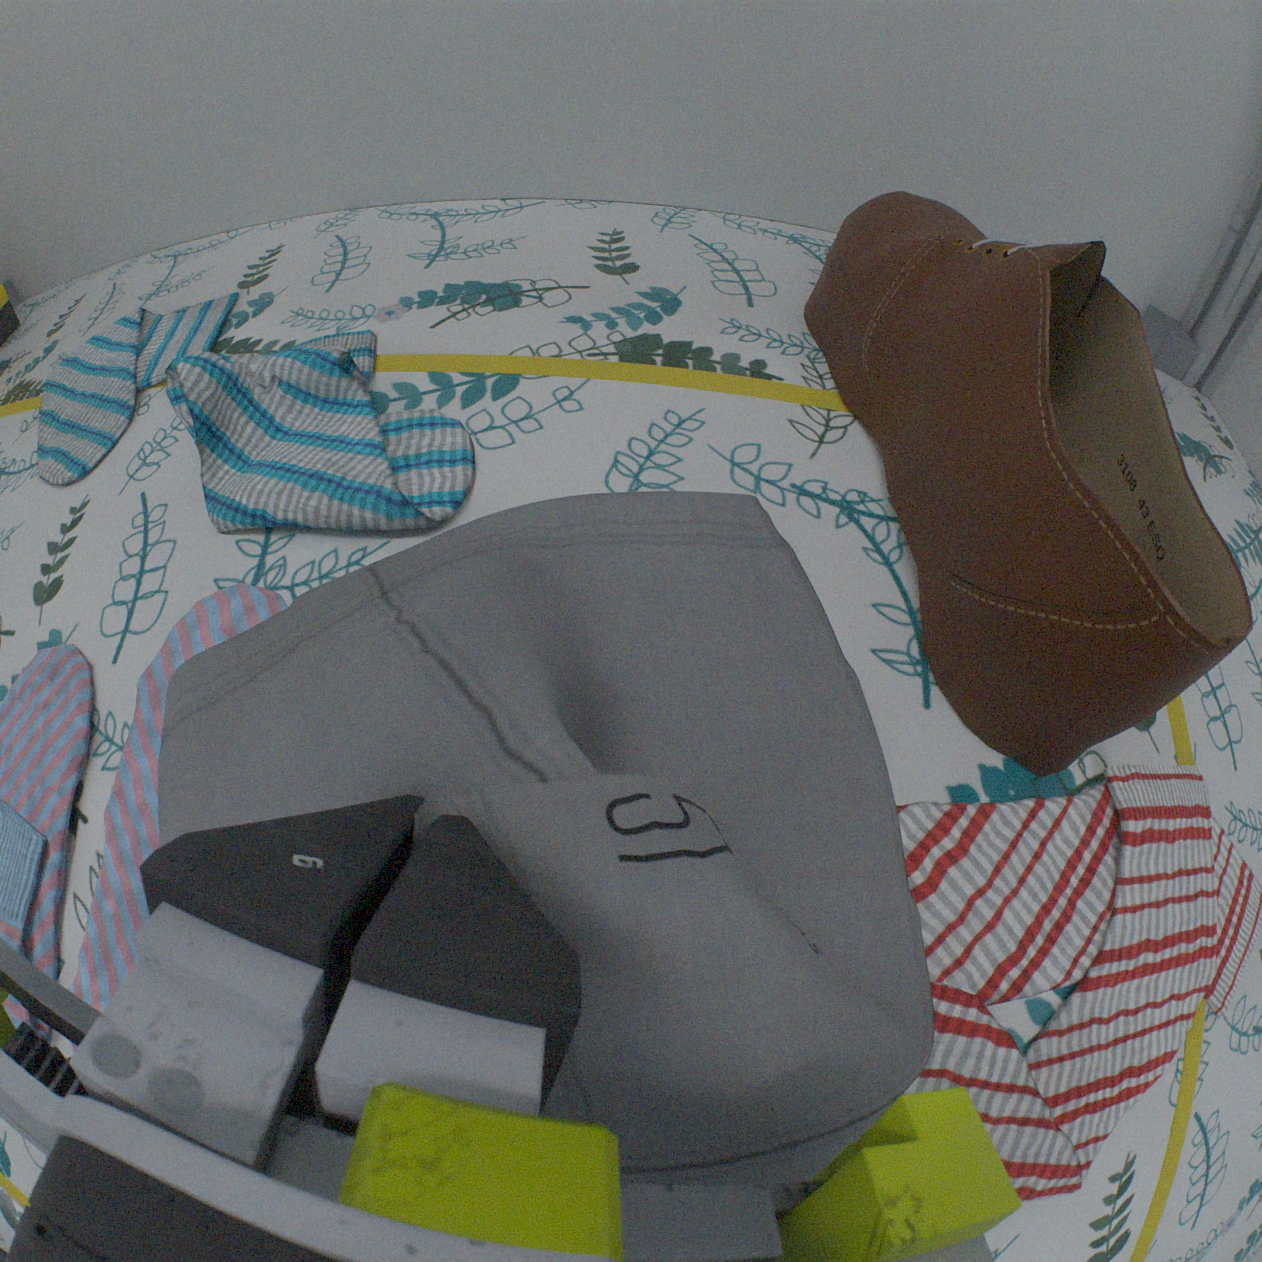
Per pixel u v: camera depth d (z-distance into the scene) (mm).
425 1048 54
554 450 224
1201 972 124
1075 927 142
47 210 266
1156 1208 79
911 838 156
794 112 268
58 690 158
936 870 151
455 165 316
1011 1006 135
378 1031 54
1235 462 279
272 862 71
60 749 149
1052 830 157
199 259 320
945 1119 54
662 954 106
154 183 285
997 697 162
